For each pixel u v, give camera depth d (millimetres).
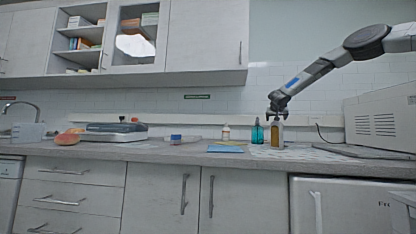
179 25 883
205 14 867
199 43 848
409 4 1022
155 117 1130
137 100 1220
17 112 1385
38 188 591
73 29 1018
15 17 1093
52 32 1021
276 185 468
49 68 1000
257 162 448
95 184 558
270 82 1082
